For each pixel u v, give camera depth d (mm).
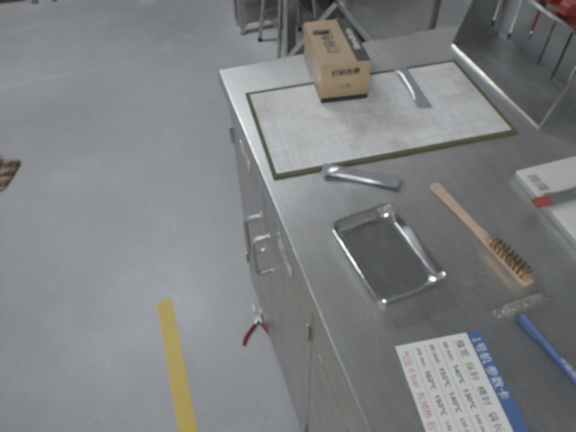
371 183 748
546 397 532
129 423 1350
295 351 967
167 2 2970
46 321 1559
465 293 619
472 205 716
